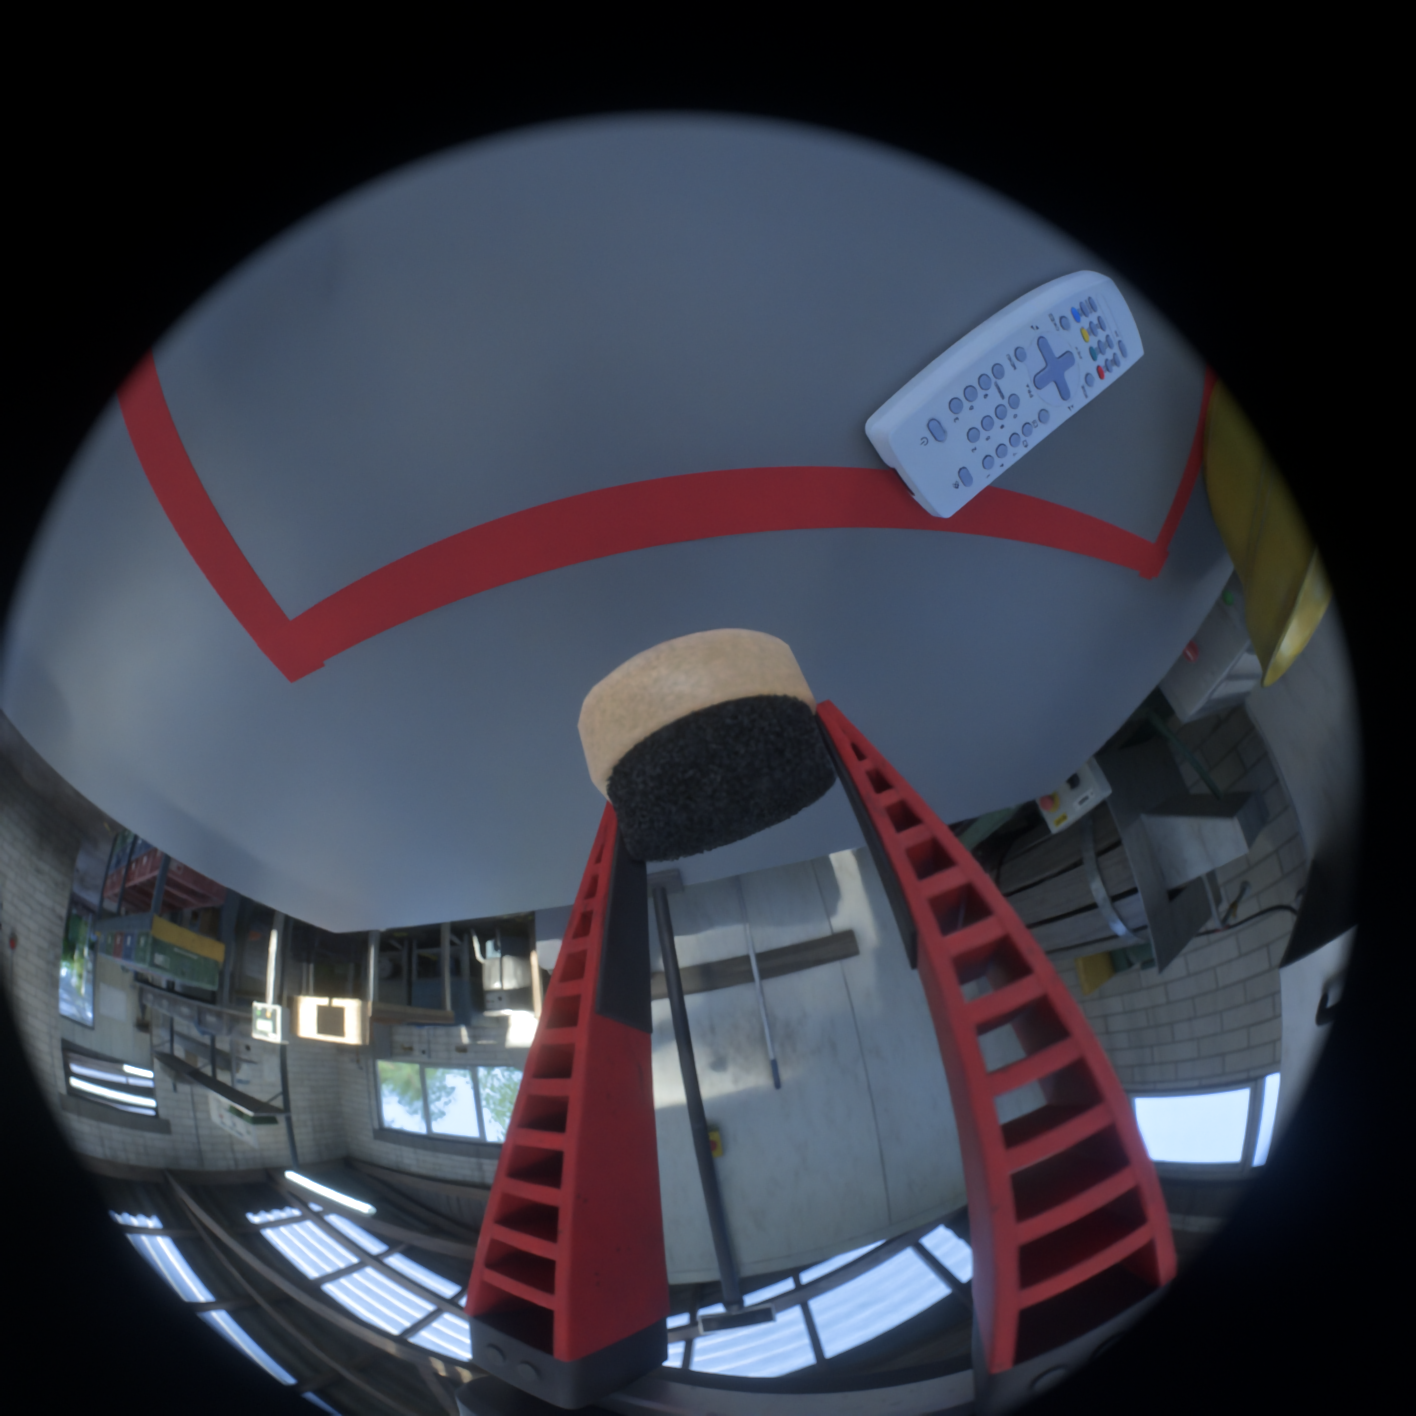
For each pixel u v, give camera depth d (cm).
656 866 46.8
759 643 7.4
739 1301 23.8
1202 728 50.8
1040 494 11.9
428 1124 313.0
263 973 280.8
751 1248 106.1
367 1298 94.1
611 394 9.4
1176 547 11.0
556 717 23.4
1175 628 18.8
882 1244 143.9
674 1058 153.0
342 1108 311.4
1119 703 30.8
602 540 14.6
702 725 6.7
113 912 207.7
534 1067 6.0
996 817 99.2
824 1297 129.9
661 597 17.6
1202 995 45.8
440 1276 165.7
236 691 14.6
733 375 9.1
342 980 355.7
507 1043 345.9
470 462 10.4
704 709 6.6
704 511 14.1
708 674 6.9
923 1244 130.9
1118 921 59.8
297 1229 124.2
